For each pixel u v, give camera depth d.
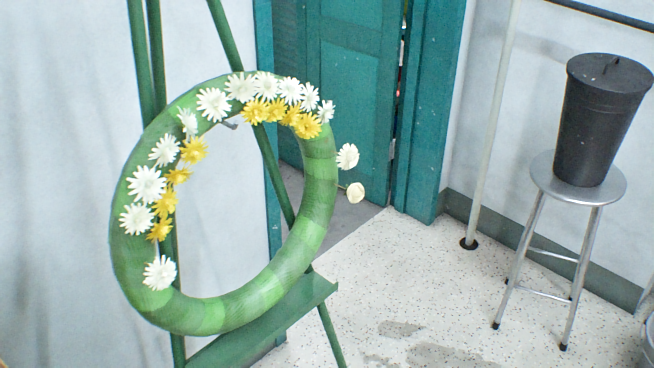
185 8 1.352
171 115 0.912
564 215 2.405
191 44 1.405
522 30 2.179
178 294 1.022
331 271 2.550
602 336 2.311
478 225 2.734
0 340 1.371
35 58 1.157
